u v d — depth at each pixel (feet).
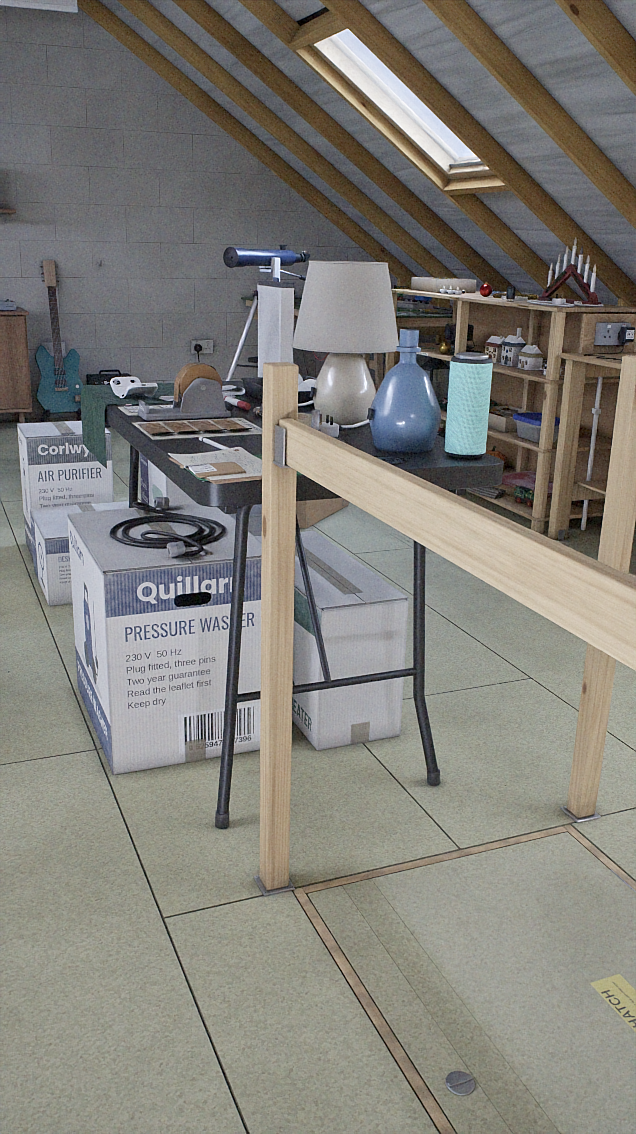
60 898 5.704
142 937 5.401
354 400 6.984
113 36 18.629
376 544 12.677
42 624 9.774
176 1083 4.455
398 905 5.727
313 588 7.477
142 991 5.007
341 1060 4.608
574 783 6.619
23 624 9.762
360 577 7.752
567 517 13.031
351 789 6.942
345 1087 4.457
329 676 6.592
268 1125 4.250
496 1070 4.572
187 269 21.210
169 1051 4.634
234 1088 4.437
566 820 6.620
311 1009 4.917
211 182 20.828
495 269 18.790
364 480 4.013
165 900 5.714
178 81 19.229
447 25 11.114
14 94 18.894
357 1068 4.564
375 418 6.214
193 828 6.430
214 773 7.107
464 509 3.292
